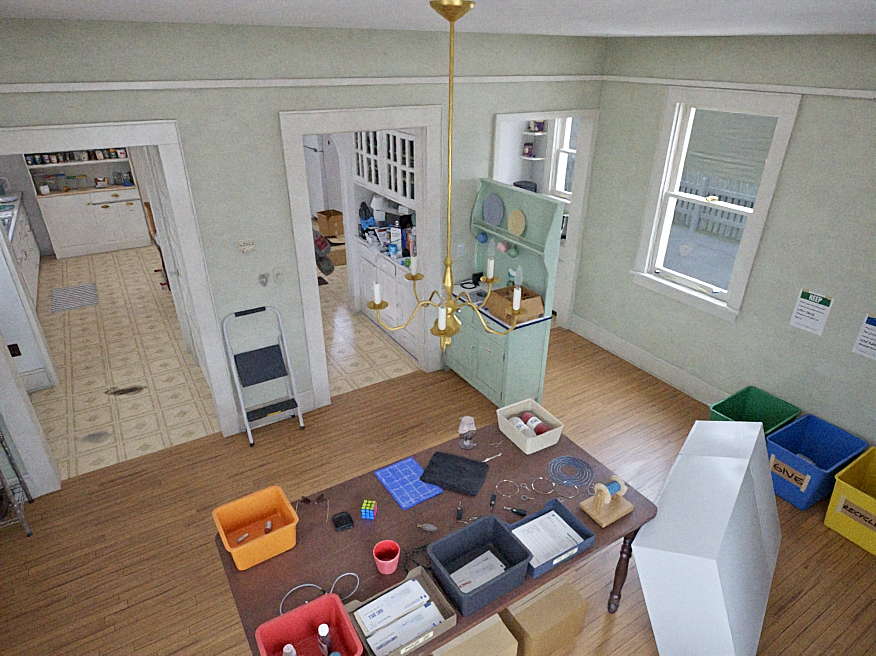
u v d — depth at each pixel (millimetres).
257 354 3986
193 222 3408
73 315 5984
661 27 2755
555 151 6244
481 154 4375
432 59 3832
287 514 2338
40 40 2700
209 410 4450
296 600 2082
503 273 4542
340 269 7334
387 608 2038
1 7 1909
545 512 2492
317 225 9146
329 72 3498
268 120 3419
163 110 3098
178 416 4372
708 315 4414
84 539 3268
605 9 1686
